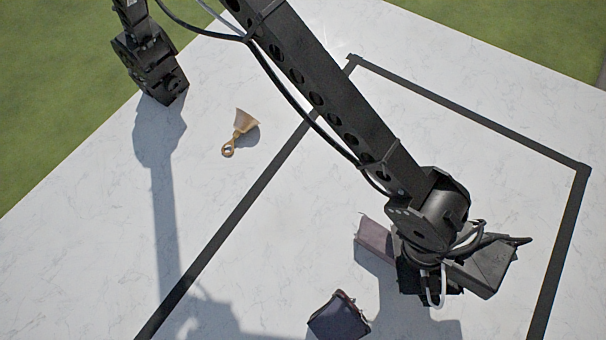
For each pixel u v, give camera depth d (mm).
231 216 568
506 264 310
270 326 490
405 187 284
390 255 489
